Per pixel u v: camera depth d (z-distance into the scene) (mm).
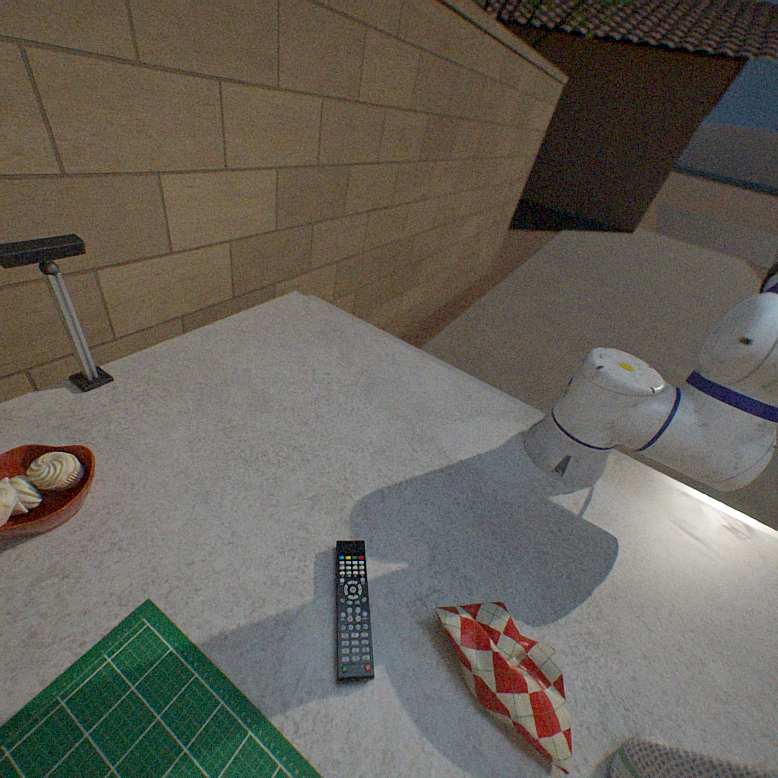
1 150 708
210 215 1113
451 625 558
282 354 1064
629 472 971
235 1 912
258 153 1149
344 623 560
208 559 611
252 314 1191
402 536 710
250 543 644
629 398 749
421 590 640
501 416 1044
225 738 459
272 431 843
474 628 562
